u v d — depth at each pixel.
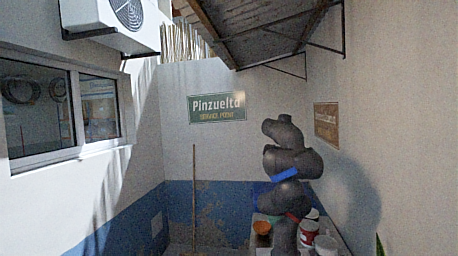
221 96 2.261
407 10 0.592
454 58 0.455
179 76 2.353
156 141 2.332
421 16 0.542
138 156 1.987
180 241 2.498
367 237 0.905
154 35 1.711
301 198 0.720
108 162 1.602
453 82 0.461
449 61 0.468
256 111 2.196
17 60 1.140
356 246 1.025
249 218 2.293
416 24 0.561
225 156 2.303
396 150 0.673
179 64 2.343
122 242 1.712
